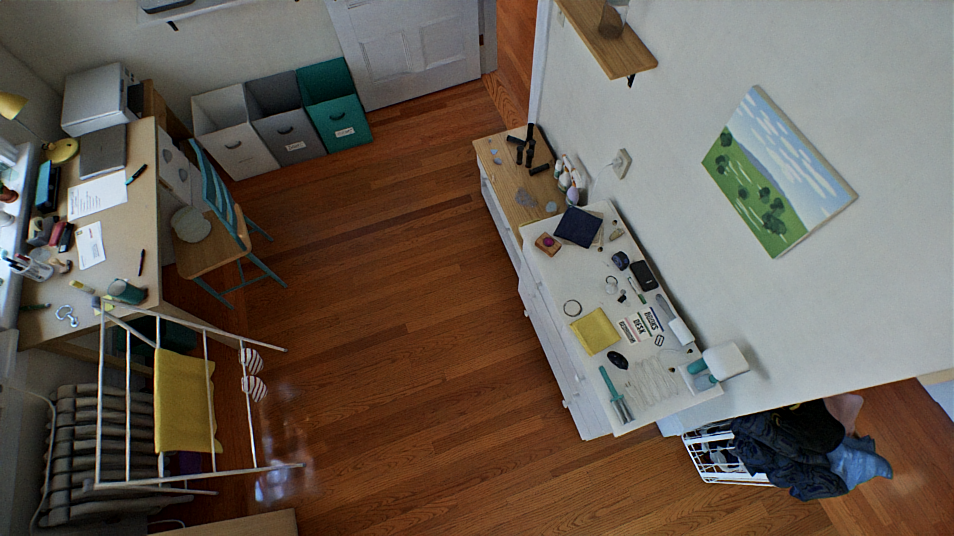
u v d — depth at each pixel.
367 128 2.992
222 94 2.801
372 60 2.896
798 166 0.961
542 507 2.080
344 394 2.337
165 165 2.223
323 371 2.395
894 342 0.898
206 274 2.677
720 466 1.983
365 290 2.603
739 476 1.764
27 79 2.288
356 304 2.565
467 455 2.190
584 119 1.934
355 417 2.283
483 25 3.024
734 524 2.029
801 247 1.045
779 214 1.054
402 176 2.972
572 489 2.111
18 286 1.839
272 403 2.325
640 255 1.764
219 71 2.703
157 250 1.901
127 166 2.114
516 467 2.160
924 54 0.694
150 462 1.939
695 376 1.535
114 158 2.114
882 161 0.807
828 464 1.485
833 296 1.004
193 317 2.050
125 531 1.952
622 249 1.778
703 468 2.112
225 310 2.568
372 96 3.126
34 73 2.351
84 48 2.340
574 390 1.901
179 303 2.595
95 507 1.605
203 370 1.844
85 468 1.713
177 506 2.118
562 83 2.030
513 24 3.647
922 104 0.718
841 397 1.562
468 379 2.356
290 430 2.262
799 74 0.908
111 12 2.243
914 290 0.827
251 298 2.598
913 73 0.716
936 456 2.132
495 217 2.716
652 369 1.556
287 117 2.692
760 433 1.493
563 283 1.718
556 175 2.290
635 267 1.724
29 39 2.218
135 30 2.352
